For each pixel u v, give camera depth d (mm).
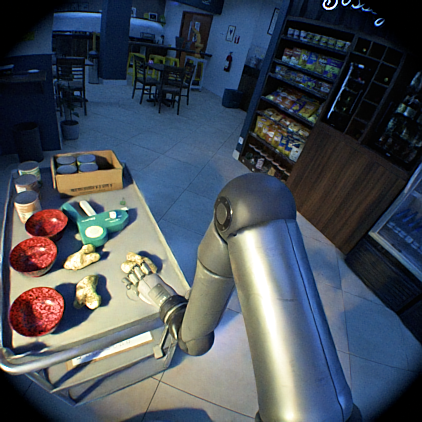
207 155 3442
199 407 1114
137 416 1017
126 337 470
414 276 1763
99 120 3562
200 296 328
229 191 231
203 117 4839
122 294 629
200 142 3759
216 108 5664
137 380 1013
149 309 615
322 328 186
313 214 2613
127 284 499
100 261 691
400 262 1856
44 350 453
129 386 1011
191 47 7122
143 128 3677
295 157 2733
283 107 2684
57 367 712
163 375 1198
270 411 172
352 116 2041
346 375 1393
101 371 745
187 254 1900
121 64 5248
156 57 5691
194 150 3471
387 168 1868
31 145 2190
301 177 2663
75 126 2801
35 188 770
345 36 2119
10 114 2117
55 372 698
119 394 1074
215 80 6954
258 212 212
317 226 2594
